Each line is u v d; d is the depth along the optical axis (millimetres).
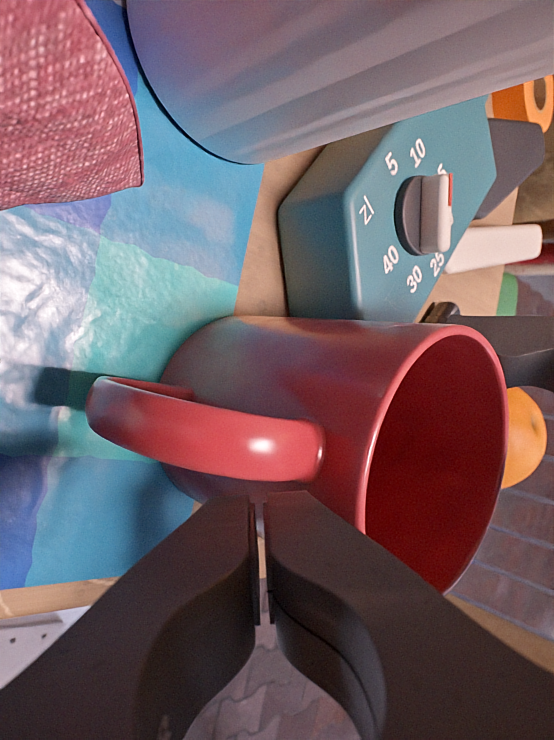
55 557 160
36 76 81
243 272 202
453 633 62
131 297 168
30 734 51
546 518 3314
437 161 216
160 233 173
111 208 160
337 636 73
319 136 157
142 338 172
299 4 111
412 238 201
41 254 147
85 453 163
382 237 194
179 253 179
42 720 53
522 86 314
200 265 185
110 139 111
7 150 98
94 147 111
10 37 71
